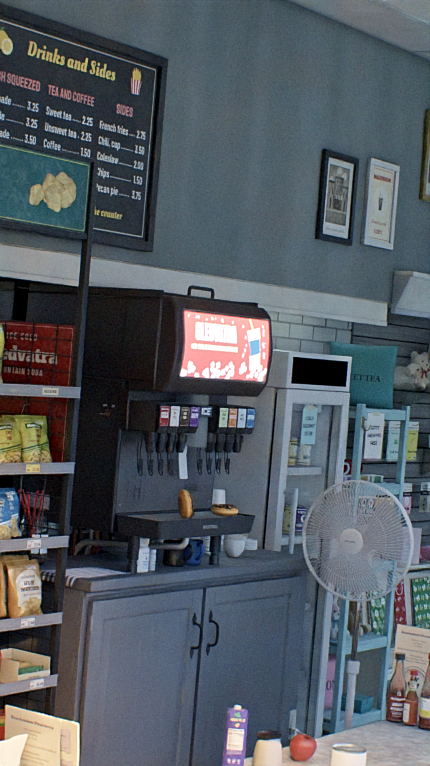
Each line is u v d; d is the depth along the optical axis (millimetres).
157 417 5324
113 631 5287
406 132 7311
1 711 5211
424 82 7413
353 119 6921
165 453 5623
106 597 5275
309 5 6498
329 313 6881
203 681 5734
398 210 7305
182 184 5954
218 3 6052
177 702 5620
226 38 6111
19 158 4819
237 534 6053
